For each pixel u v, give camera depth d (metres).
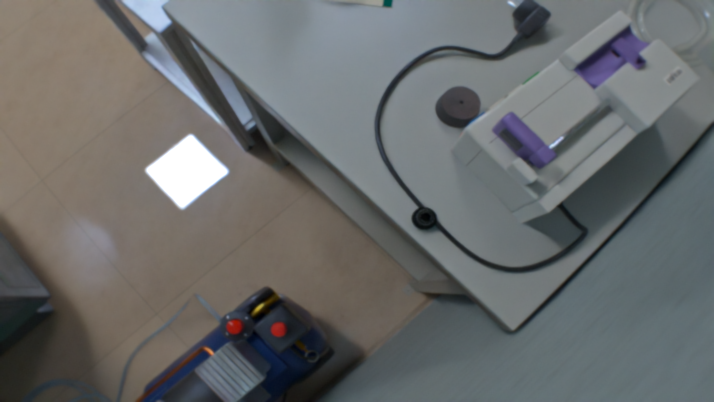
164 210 1.425
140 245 1.398
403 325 1.275
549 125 0.520
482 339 0.653
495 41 0.640
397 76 0.615
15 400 1.278
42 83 1.508
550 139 0.516
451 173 0.595
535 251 0.577
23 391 1.285
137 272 1.380
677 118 0.625
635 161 0.608
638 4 0.666
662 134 0.618
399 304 1.385
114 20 1.205
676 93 0.506
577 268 0.575
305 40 0.631
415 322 1.201
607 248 0.580
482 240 0.578
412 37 0.637
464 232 0.579
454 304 1.030
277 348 0.986
